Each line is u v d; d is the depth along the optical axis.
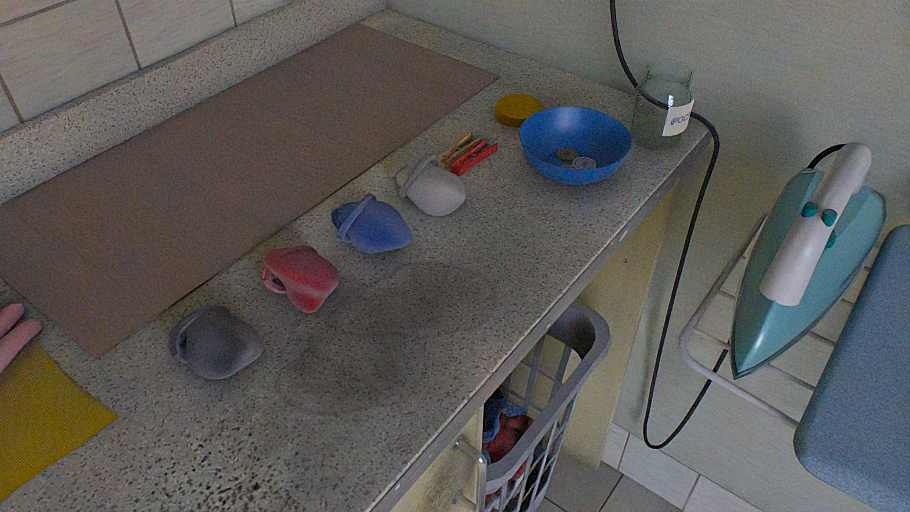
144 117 0.876
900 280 0.725
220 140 0.866
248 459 0.549
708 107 0.919
